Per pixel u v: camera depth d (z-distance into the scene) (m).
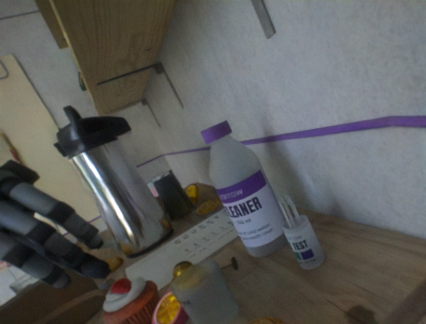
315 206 0.548
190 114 0.933
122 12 0.498
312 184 0.518
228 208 0.461
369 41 0.291
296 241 0.381
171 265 0.583
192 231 0.721
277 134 0.534
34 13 1.578
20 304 0.441
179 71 0.816
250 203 0.446
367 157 0.372
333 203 0.491
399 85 0.287
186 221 0.841
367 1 0.273
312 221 0.517
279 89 0.459
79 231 0.302
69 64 1.652
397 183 0.352
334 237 0.440
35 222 0.276
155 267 0.608
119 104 1.297
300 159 0.510
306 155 0.488
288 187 0.603
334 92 0.364
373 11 0.272
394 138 0.323
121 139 1.776
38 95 1.593
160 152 1.876
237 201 0.446
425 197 0.327
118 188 0.697
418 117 0.256
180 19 0.640
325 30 0.329
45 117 1.591
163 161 1.886
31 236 0.270
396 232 0.396
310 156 0.479
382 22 0.270
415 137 0.301
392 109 0.307
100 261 0.309
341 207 0.477
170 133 1.353
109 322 0.392
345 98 0.354
